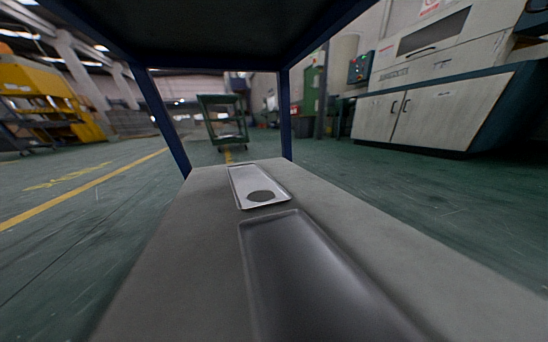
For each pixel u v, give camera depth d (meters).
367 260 0.252
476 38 0.975
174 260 0.272
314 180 0.585
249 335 0.171
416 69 1.291
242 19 0.403
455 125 1.150
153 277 0.243
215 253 0.281
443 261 0.243
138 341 0.171
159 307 0.202
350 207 0.400
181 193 0.537
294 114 5.129
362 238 0.297
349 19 0.362
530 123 1.199
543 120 1.241
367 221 0.344
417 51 1.255
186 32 0.446
